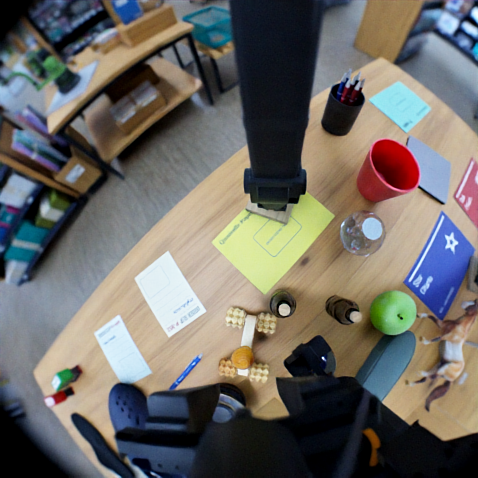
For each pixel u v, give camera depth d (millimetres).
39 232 1061
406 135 414
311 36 79
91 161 1261
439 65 1824
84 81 764
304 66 97
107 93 1294
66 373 247
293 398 111
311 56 91
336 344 307
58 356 292
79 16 1170
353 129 417
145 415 237
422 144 391
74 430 235
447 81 1724
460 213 359
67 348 300
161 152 1468
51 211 1070
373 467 64
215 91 1627
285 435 66
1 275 903
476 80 1803
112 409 222
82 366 291
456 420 517
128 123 1179
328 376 106
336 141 409
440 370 243
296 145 162
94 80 769
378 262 341
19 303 1142
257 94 117
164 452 62
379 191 307
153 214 1333
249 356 235
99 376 287
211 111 1557
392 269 337
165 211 1336
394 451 63
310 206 369
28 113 689
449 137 415
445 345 263
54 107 732
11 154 665
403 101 443
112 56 830
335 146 405
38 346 1039
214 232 365
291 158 178
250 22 73
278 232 358
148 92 1158
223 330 320
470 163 391
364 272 338
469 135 420
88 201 1389
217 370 300
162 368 300
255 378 271
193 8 2354
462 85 1727
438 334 296
